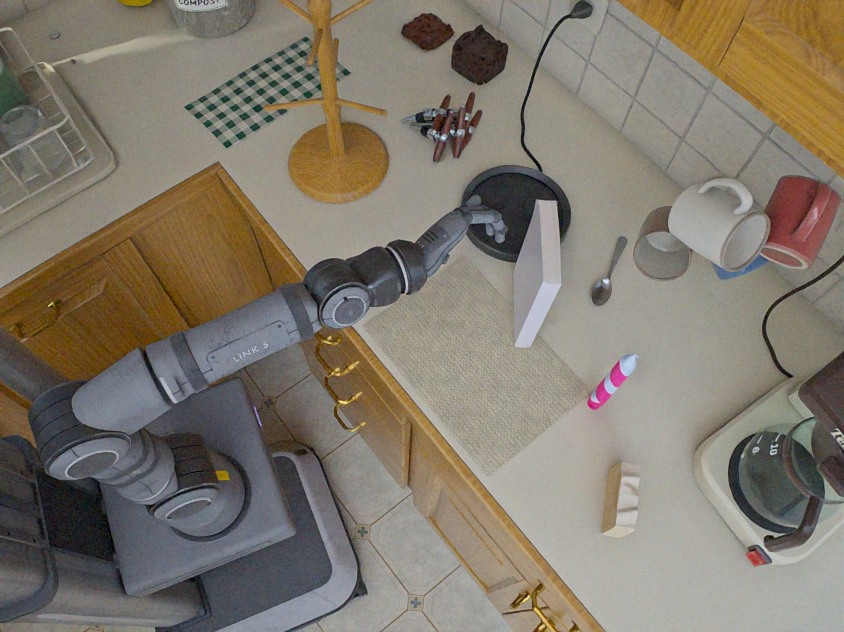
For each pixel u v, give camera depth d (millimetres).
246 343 673
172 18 1272
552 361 959
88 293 1154
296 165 1086
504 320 987
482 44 1184
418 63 1229
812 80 493
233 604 1399
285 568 1437
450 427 910
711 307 1010
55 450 617
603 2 1011
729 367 965
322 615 1461
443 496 1249
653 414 929
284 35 1255
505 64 1235
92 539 946
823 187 724
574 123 1173
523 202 1069
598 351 971
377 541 1705
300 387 1891
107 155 1104
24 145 960
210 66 1212
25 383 790
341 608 1473
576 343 976
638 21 986
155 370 638
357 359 1120
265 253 1411
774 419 886
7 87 1053
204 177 1096
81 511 947
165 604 1170
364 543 1701
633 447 906
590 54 1112
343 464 1794
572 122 1173
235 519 1035
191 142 1127
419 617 1623
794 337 991
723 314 1006
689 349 977
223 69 1209
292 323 690
